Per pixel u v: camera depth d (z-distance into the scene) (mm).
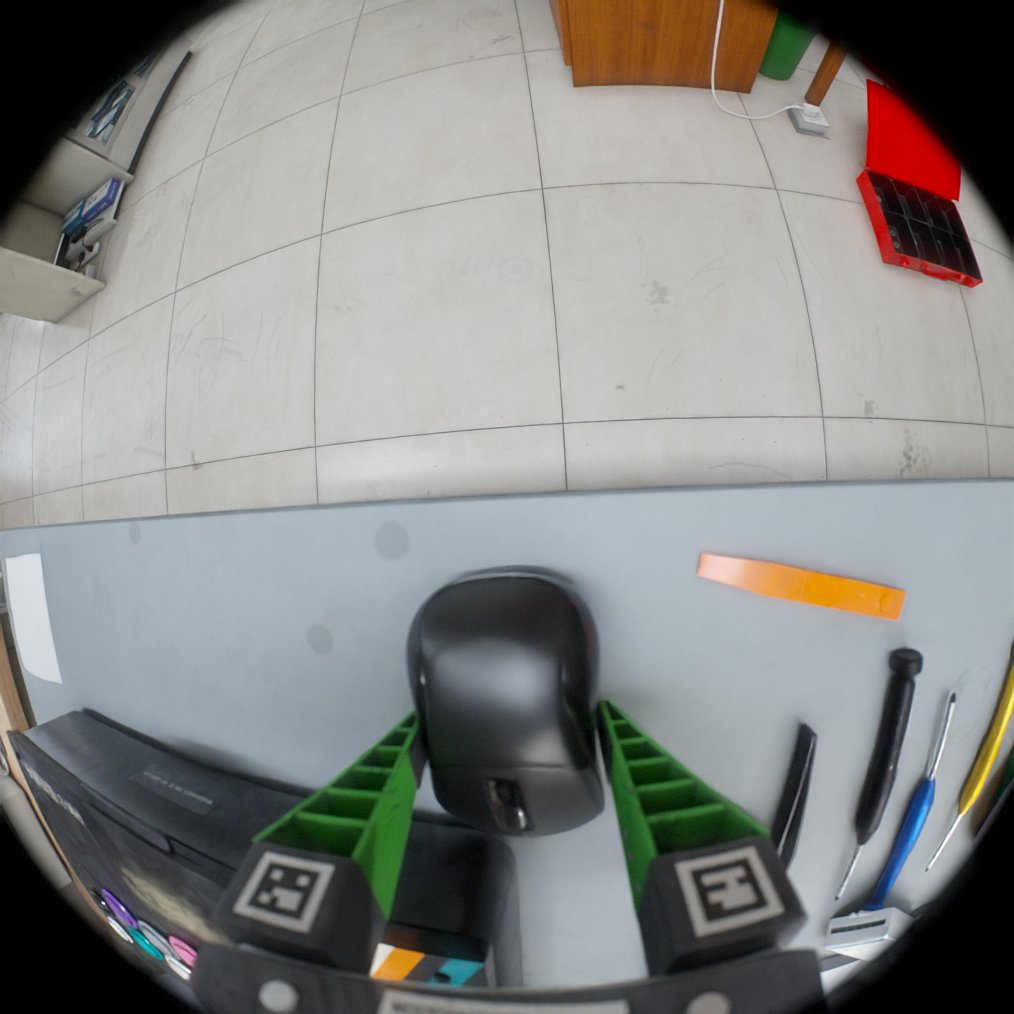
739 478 840
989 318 651
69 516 1245
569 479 905
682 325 840
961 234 613
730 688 131
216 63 1040
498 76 858
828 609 124
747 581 125
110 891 128
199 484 1083
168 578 172
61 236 1130
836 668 124
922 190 614
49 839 245
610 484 891
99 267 1170
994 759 96
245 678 166
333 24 931
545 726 103
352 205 954
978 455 703
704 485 131
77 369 1204
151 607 176
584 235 861
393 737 121
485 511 143
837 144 703
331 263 972
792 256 776
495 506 142
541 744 104
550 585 123
